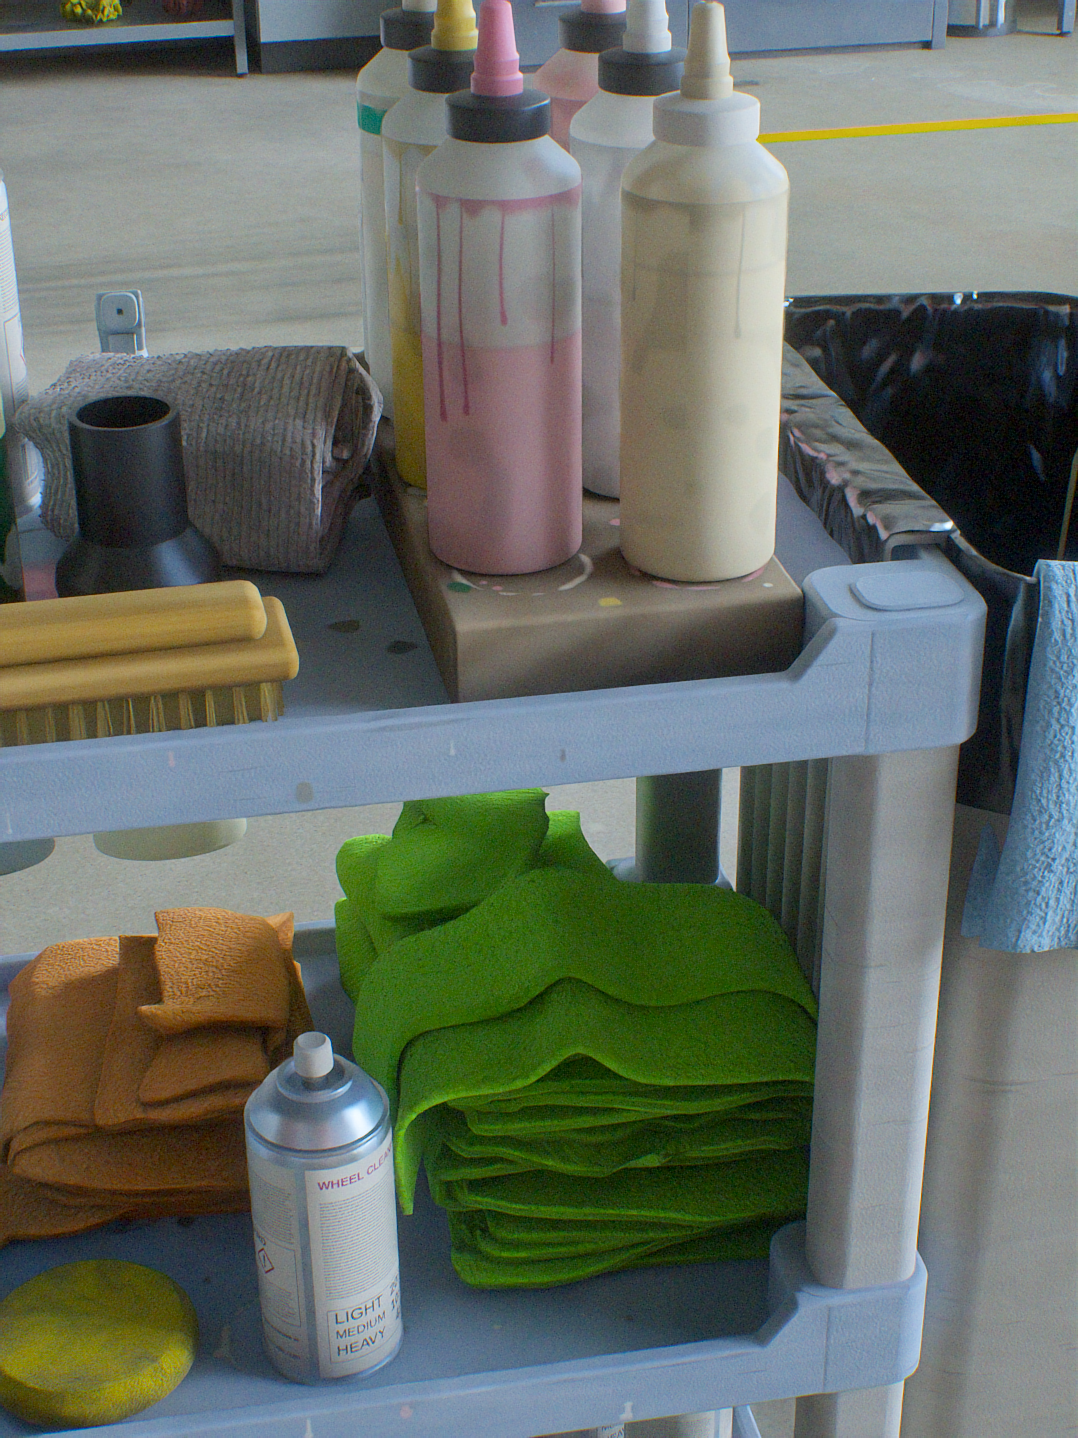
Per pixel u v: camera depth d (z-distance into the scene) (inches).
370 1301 40.15
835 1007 38.03
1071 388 49.11
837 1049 38.32
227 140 206.75
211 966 47.05
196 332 156.61
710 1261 43.40
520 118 33.11
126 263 171.84
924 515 37.11
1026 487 50.55
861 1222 39.88
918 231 177.36
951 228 178.07
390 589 39.21
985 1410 43.61
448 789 34.05
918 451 49.86
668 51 36.09
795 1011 42.30
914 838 36.37
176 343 154.52
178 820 33.42
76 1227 43.60
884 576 35.54
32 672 33.30
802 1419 42.69
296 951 52.96
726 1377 40.64
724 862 93.55
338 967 52.65
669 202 32.91
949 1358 42.84
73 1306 41.32
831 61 235.08
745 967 42.40
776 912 49.79
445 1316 42.26
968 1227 41.25
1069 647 34.49
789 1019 42.06
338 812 97.55
